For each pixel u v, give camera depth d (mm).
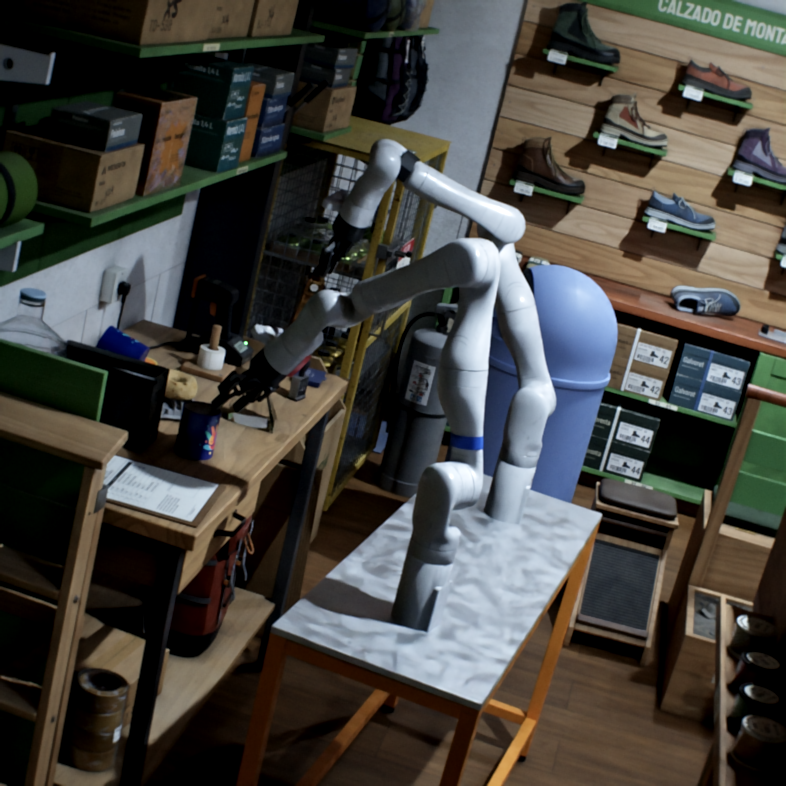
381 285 2775
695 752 4097
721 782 1988
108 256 3538
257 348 4793
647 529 4765
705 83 5817
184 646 3524
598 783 3819
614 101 5920
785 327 6092
